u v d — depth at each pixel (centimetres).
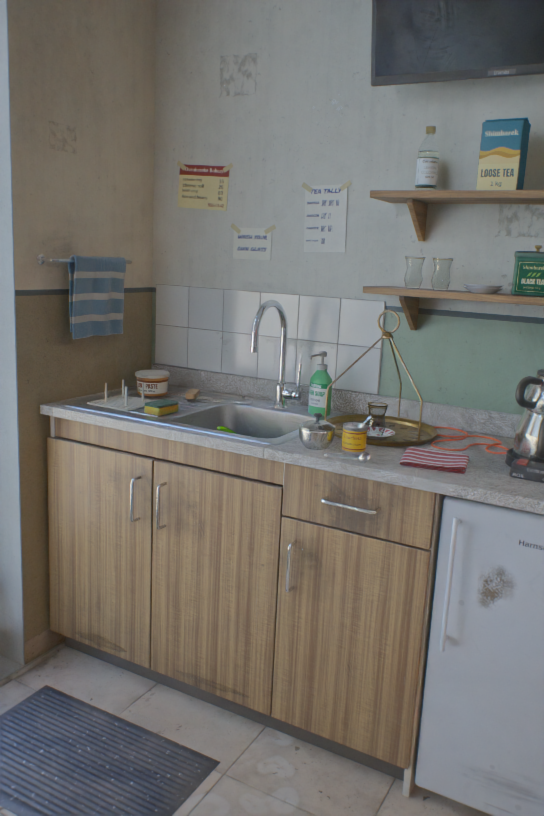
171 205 255.9
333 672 187.5
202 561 203.0
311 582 186.4
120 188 243.1
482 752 172.8
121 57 234.8
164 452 206.0
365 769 194.2
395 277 220.1
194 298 256.4
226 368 254.5
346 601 182.3
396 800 183.5
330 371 234.9
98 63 226.1
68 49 214.6
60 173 218.6
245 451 187.6
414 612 173.5
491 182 190.1
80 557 226.8
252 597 196.5
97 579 224.6
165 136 252.5
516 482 165.3
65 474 224.2
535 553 159.1
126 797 179.7
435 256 213.2
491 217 203.7
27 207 209.2
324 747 201.1
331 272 230.1
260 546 192.5
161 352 267.4
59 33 210.8
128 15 235.0
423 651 176.4
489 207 203.6
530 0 176.7
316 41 220.5
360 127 218.0
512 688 166.6
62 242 223.2
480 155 190.8
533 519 158.2
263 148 234.9
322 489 180.5
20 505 223.8
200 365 259.7
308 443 183.9
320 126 224.2
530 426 173.4
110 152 236.4
